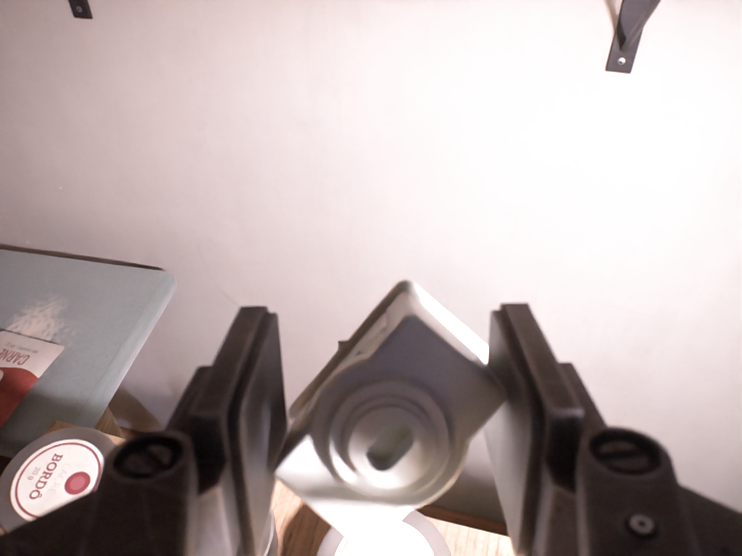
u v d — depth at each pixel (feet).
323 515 0.360
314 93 1.933
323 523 1.241
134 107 2.162
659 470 0.259
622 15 1.527
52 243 2.841
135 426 3.949
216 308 2.842
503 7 1.605
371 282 2.449
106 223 2.638
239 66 1.937
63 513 0.267
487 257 2.202
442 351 0.352
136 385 3.564
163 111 2.140
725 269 1.968
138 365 3.398
